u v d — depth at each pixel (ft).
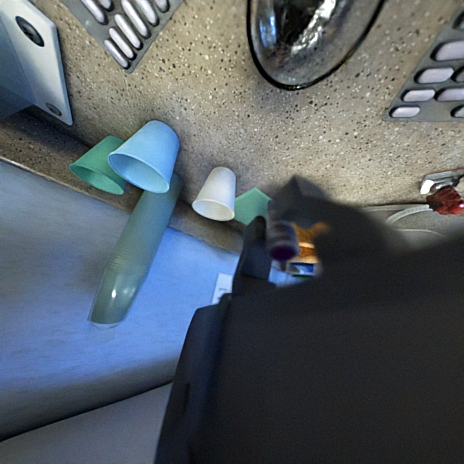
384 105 0.352
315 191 0.176
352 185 0.656
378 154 0.484
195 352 0.237
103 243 0.854
